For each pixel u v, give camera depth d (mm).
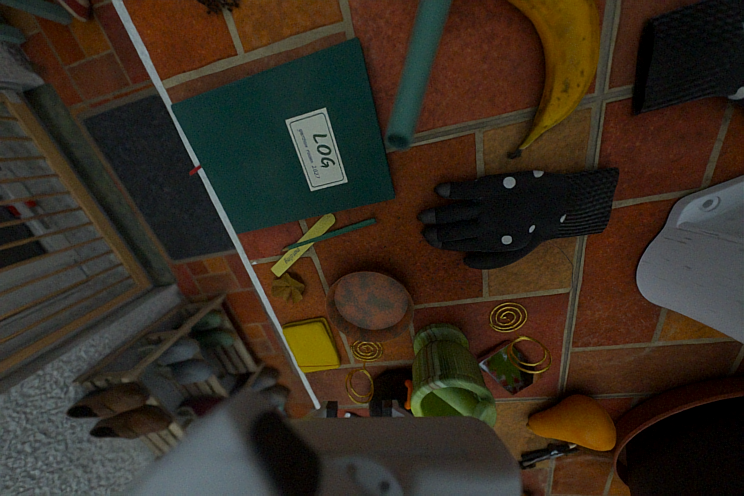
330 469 85
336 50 207
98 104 860
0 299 777
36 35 787
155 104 834
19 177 787
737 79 190
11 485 662
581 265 288
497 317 330
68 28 770
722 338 312
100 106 858
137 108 845
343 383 419
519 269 297
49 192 910
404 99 124
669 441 322
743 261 201
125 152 917
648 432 355
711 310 224
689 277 235
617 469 402
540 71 214
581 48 180
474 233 257
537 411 403
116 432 833
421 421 173
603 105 221
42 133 849
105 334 902
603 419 324
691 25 181
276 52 227
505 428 429
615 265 283
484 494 112
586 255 281
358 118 228
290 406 1521
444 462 121
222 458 68
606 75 212
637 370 346
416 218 282
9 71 776
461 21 205
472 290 316
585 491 490
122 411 749
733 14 175
